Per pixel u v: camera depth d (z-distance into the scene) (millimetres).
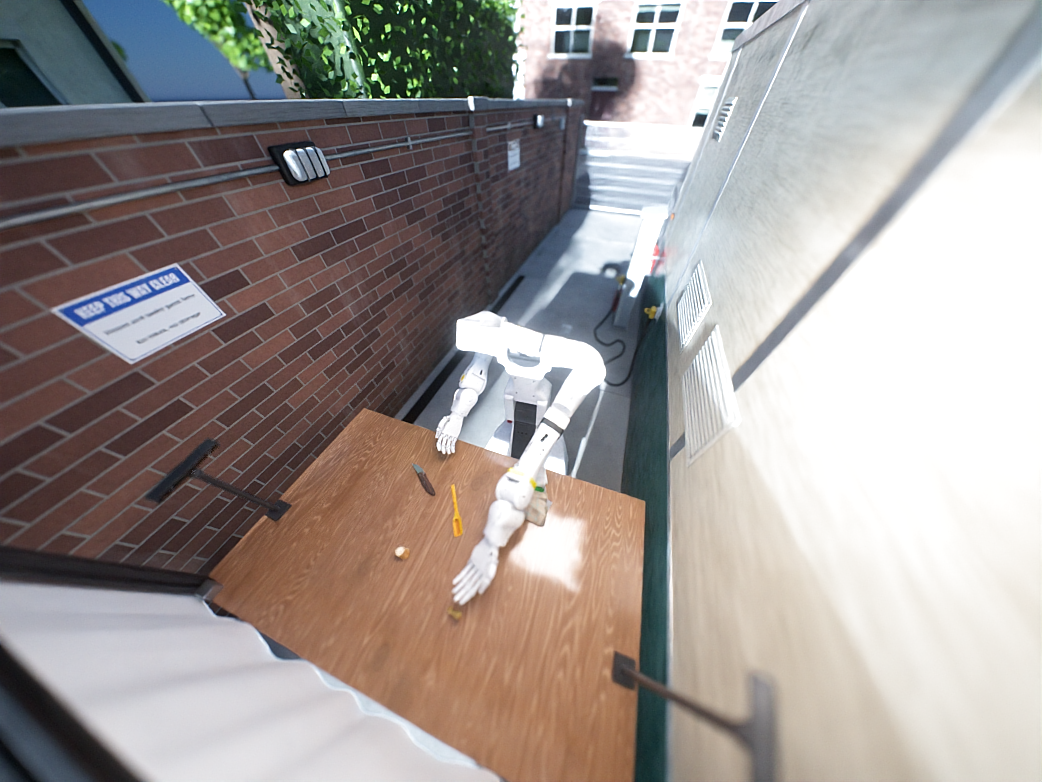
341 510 972
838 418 432
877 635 309
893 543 318
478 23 2521
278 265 1148
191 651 558
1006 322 272
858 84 575
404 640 743
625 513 985
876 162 482
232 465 1173
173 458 984
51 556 526
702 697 556
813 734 342
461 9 2142
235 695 490
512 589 827
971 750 221
